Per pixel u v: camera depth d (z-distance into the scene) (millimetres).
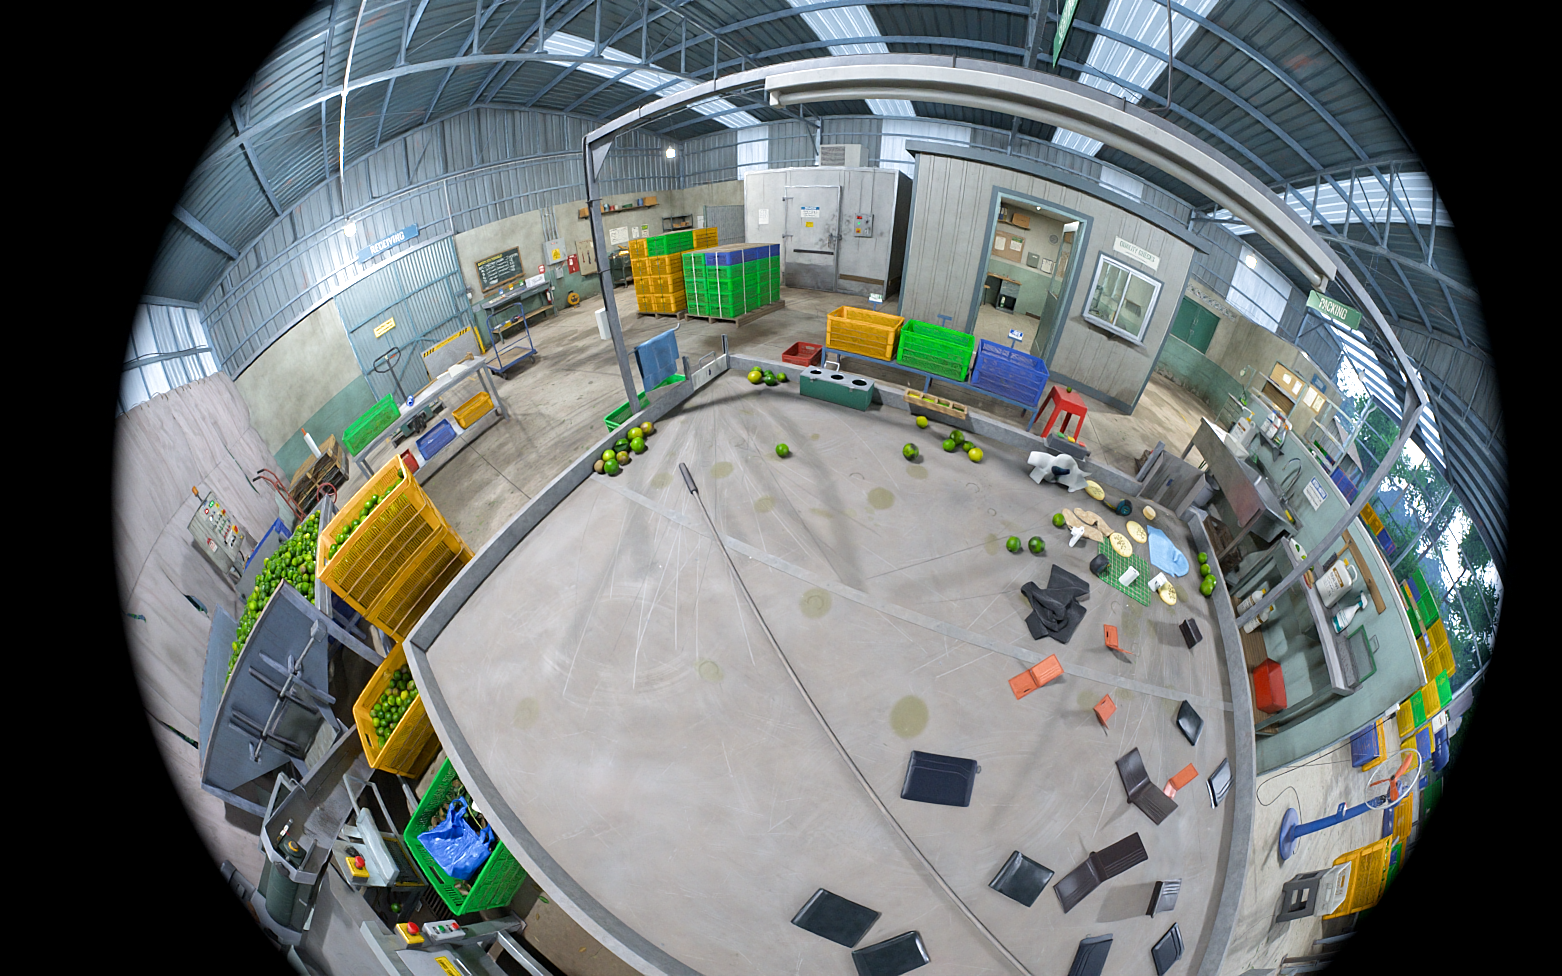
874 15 1582
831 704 641
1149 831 298
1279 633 733
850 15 1650
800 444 1244
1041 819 414
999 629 754
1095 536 960
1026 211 4869
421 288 2907
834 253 5295
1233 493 1243
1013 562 898
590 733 540
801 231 5209
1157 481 1049
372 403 2790
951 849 405
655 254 4047
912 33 1847
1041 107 252
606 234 6247
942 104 3691
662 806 460
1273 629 798
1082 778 457
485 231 3571
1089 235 2319
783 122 5378
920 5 1219
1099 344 3048
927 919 298
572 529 929
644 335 4157
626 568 850
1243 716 365
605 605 766
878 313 2908
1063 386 3594
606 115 3911
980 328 4908
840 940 272
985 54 1865
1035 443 1244
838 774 535
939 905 318
